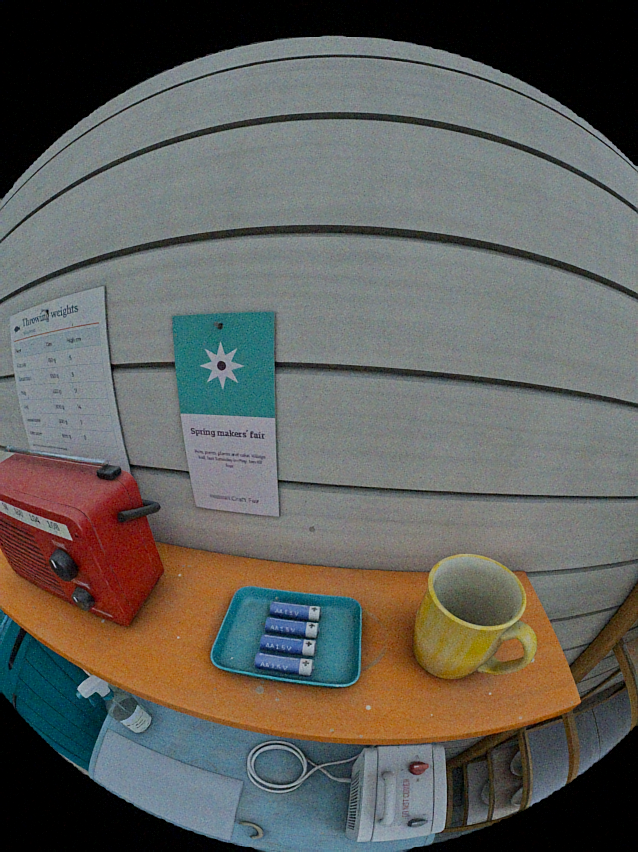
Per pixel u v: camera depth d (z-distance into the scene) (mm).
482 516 318
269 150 193
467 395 268
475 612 263
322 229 225
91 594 228
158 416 301
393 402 277
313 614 276
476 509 315
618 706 456
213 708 190
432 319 245
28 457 264
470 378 265
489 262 220
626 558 335
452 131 171
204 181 206
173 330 261
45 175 168
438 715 191
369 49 113
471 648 192
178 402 293
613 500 301
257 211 218
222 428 297
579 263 205
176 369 276
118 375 286
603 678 533
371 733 180
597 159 139
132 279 245
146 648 230
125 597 237
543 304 227
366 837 169
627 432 263
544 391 262
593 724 451
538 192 184
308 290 244
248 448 303
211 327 258
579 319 227
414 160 189
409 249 223
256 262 236
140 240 229
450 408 274
